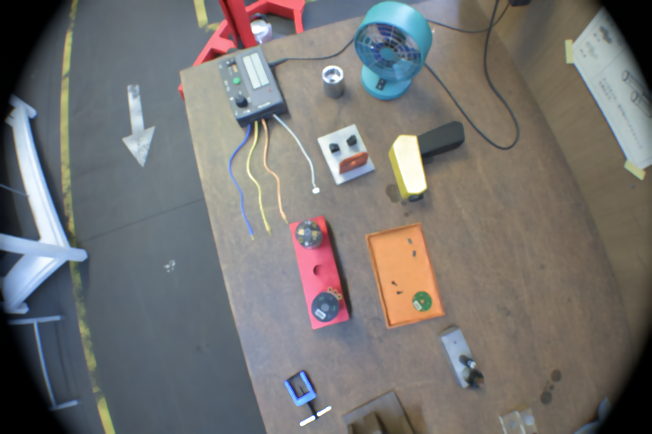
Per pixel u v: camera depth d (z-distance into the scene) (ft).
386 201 1.558
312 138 1.640
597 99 1.263
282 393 1.369
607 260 1.467
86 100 4.595
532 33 1.518
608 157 1.314
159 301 3.886
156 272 3.970
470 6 1.831
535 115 1.653
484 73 1.716
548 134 1.627
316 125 1.656
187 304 3.875
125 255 4.025
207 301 3.880
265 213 1.555
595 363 1.354
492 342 1.399
